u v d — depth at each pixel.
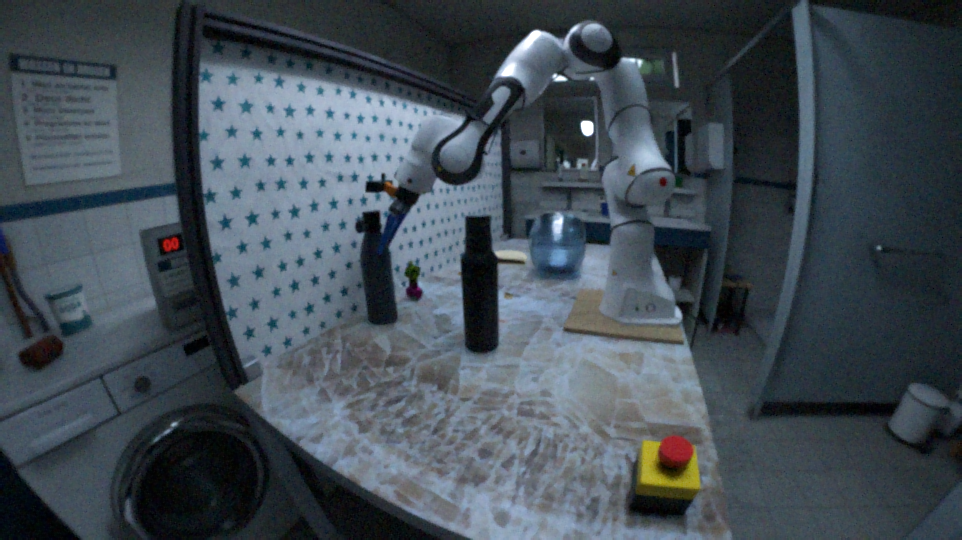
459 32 2.368
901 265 0.713
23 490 0.272
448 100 1.139
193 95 0.333
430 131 0.640
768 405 1.231
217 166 0.432
